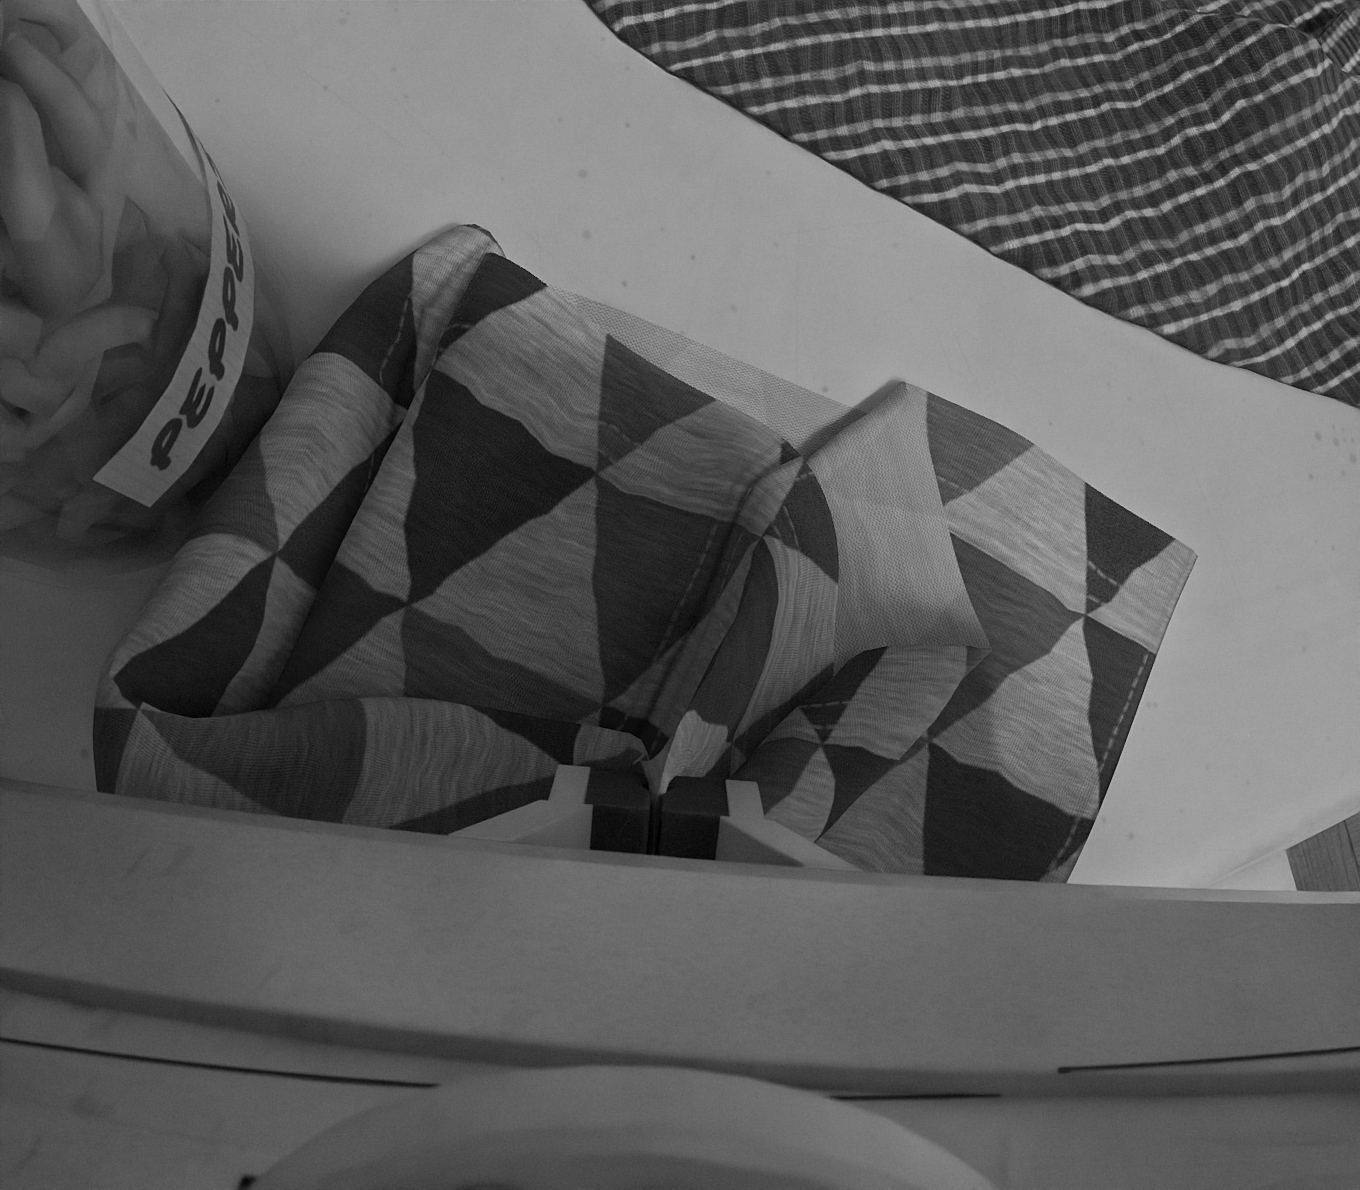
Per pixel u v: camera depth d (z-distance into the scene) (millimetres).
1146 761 213
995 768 205
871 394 216
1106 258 218
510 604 190
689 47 216
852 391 216
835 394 215
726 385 208
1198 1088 83
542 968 92
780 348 215
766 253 217
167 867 101
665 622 191
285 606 176
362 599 179
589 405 200
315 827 114
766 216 218
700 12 216
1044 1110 81
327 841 111
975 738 206
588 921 101
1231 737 215
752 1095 58
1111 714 209
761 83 215
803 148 220
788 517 188
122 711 143
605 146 217
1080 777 204
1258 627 218
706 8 216
